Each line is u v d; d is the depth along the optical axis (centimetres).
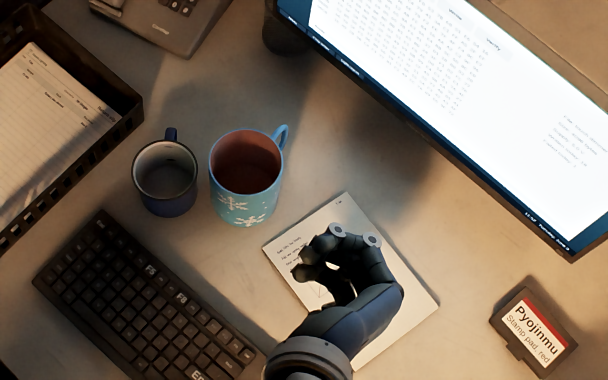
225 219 103.2
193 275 101.0
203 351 95.3
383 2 84.7
